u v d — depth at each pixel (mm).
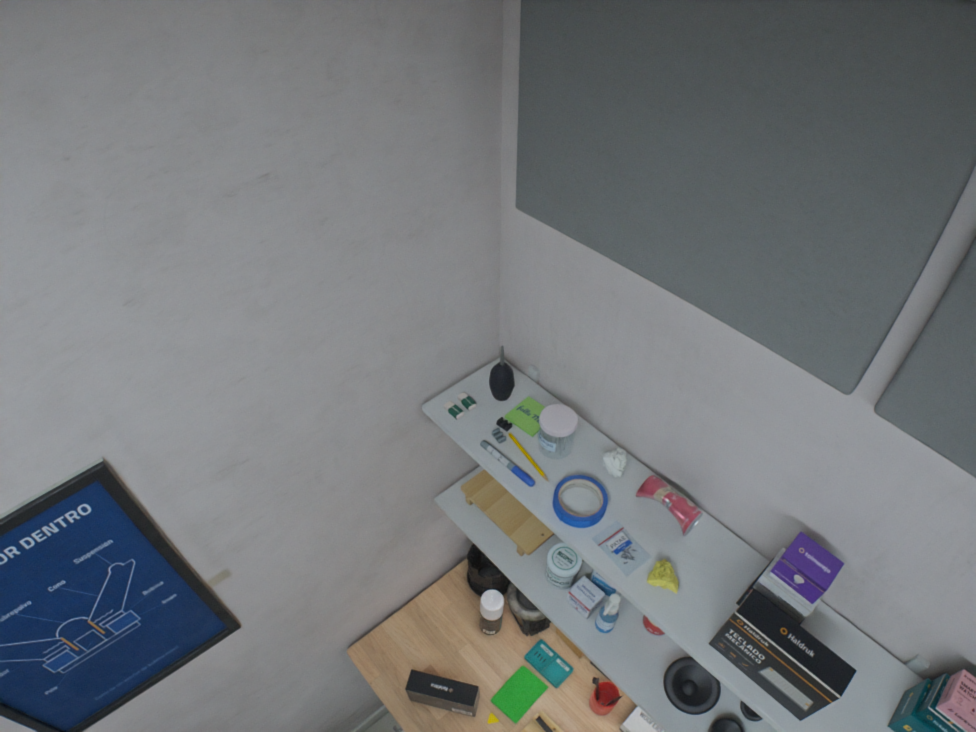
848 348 613
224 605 1122
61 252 584
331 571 1335
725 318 734
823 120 518
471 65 839
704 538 959
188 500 912
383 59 737
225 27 579
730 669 793
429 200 934
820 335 635
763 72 540
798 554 750
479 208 1025
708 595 883
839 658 676
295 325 883
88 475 733
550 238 997
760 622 721
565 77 742
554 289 1057
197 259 712
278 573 1194
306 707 1661
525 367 1265
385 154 826
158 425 798
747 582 896
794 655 684
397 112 800
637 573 916
